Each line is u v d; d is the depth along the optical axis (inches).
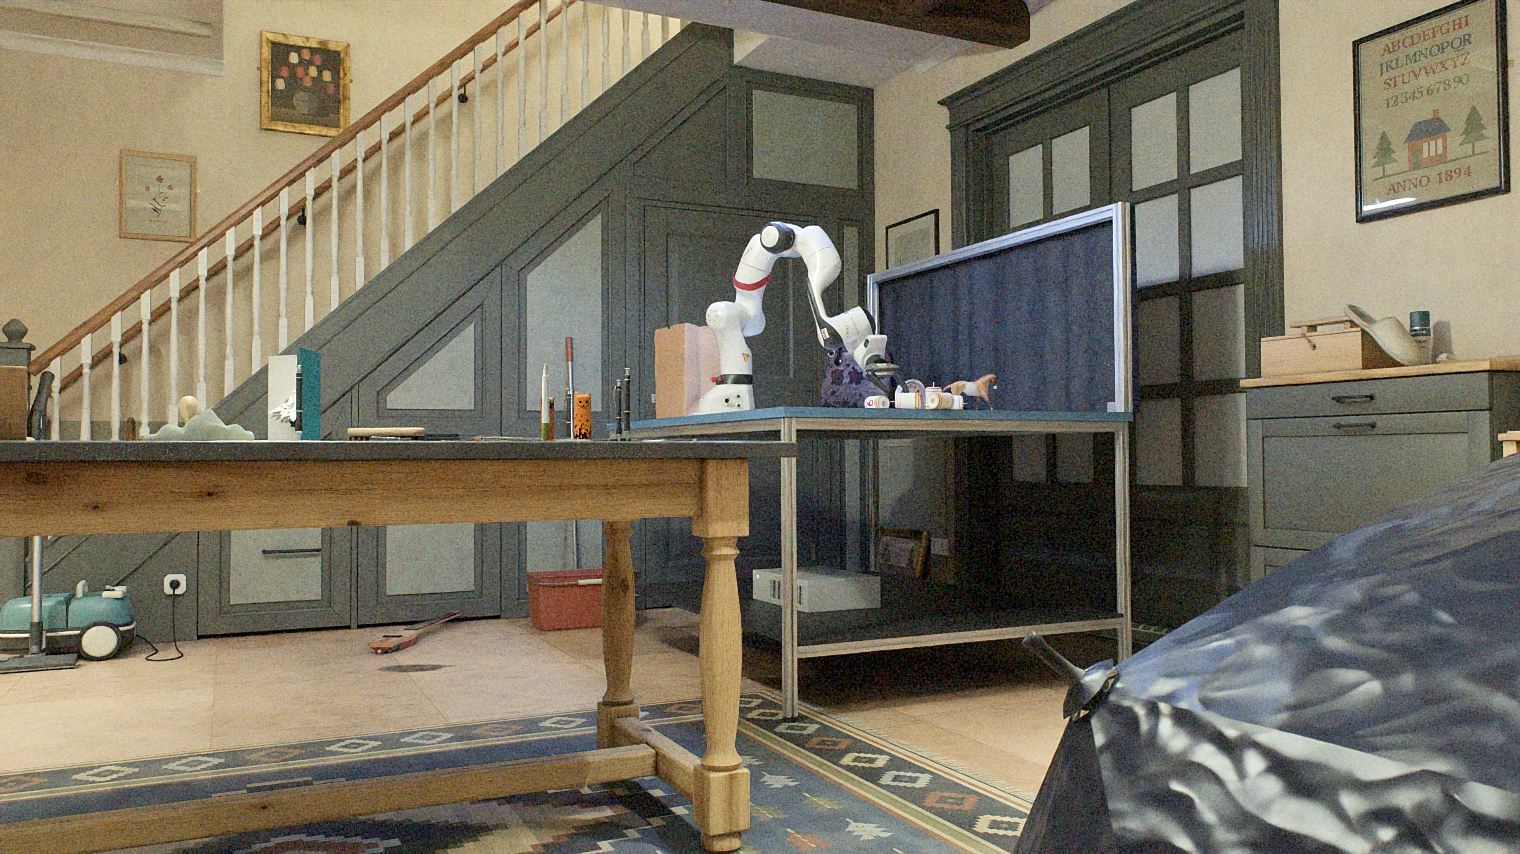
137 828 76.31
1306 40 145.54
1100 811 37.65
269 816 79.93
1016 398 167.49
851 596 149.71
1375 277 136.55
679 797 96.02
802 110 235.68
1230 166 161.85
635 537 216.29
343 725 123.68
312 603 191.40
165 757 109.93
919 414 130.86
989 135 212.29
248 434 70.15
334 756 109.94
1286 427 134.08
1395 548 39.56
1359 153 137.75
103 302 215.85
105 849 75.48
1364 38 137.14
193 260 222.88
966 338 180.02
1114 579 181.82
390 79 240.47
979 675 149.87
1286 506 134.29
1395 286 134.20
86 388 177.78
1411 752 29.93
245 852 83.14
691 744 113.77
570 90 258.03
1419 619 34.24
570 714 127.43
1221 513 162.90
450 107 245.91
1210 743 35.49
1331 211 142.07
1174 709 37.74
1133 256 147.12
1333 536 128.28
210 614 184.01
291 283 230.72
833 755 109.26
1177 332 171.61
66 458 62.04
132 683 147.74
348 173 233.56
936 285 187.14
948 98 213.55
